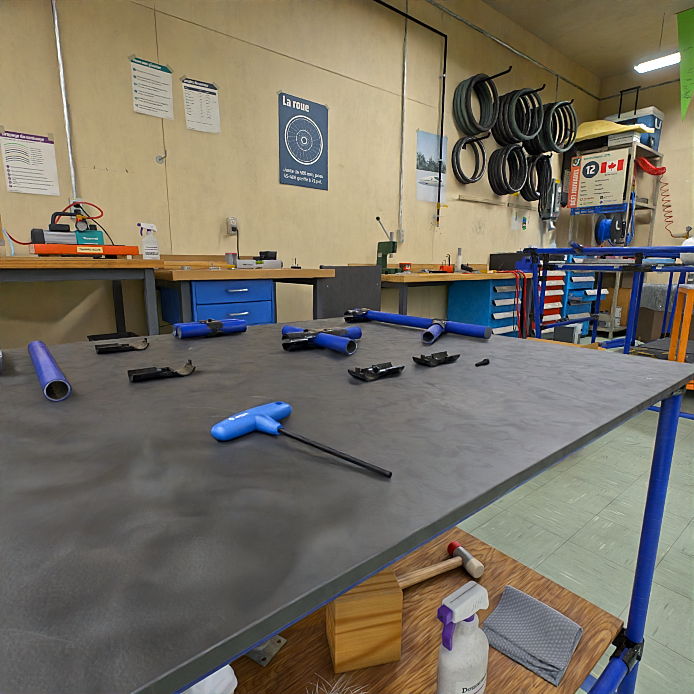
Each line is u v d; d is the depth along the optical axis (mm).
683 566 1312
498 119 4295
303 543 265
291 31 2919
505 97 4291
